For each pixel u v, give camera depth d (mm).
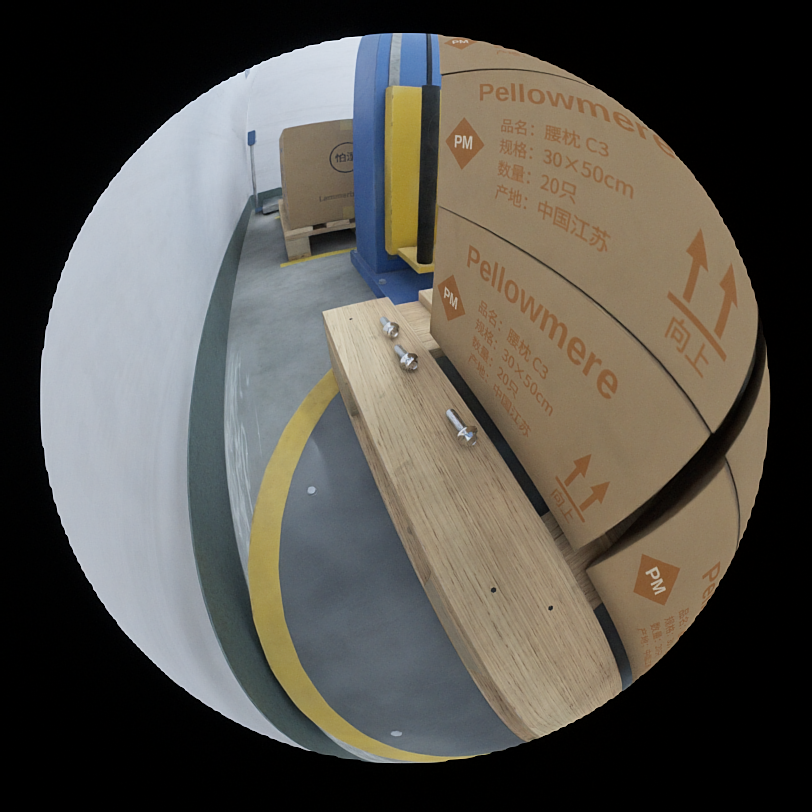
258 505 423
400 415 364
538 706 124
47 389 57
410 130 576
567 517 254
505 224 228
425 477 312
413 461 324
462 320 360
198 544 304
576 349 204
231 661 195
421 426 354
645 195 93
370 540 400
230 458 562
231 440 591
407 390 390
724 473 83
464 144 220
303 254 1190
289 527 405
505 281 261
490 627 206
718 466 96
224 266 903
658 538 142
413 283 924
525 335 259
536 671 164
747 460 59
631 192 102
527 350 263
